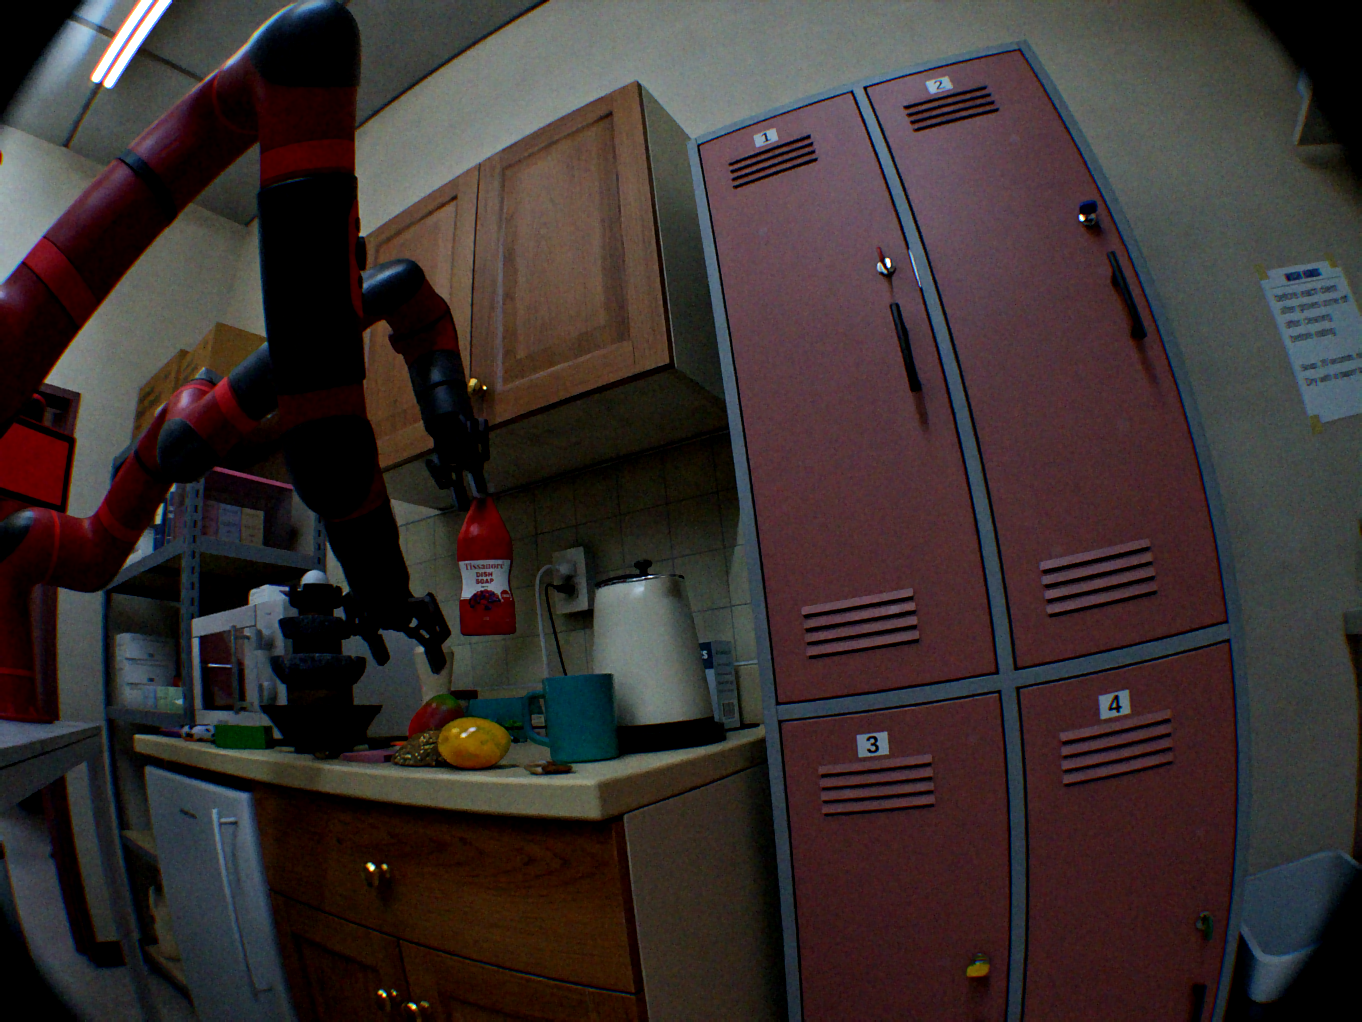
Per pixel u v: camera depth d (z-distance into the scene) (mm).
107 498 952
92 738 886
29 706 788
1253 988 434
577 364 1071
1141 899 557
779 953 814
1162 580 622
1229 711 553
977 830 675
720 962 679
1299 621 729
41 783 470
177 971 1397
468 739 695
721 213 970
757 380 899
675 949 611
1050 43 1040
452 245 1300
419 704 1357
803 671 810
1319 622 708
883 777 739
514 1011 597
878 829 731
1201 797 550
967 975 607
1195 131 878
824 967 721
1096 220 702
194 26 1472
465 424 961
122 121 1727
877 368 823
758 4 1413
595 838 586
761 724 1115
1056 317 720
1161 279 913
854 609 792
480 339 1190
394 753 786
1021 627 696
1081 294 706
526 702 802
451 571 1533
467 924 642
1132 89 947
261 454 2079
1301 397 763
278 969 805
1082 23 1003
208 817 933
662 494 1301
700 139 1014
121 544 980
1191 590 602
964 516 747
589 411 1125
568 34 1735
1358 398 695
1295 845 650
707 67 1448
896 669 757
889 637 766
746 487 883
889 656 764
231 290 2552
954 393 772
